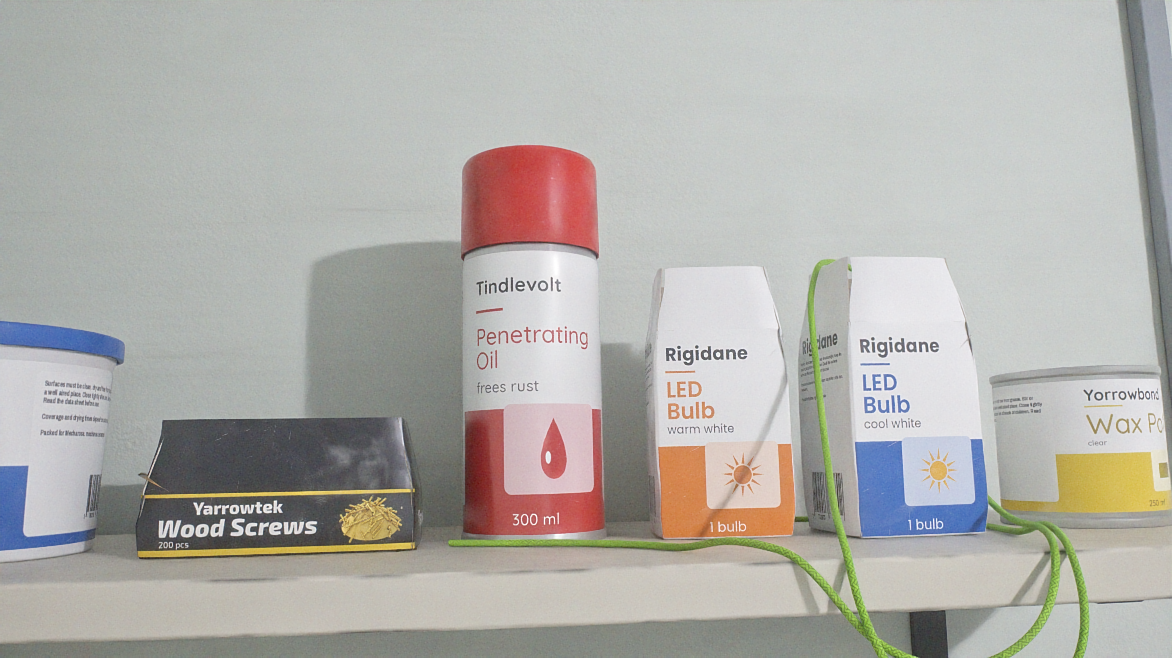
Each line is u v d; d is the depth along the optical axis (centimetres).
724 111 53.1
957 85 54.7
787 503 37.9
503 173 39.0
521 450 37.3
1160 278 53.7
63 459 35.5
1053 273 53.6
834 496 32.7
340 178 50.5
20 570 31.0
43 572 30.4
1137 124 55.4
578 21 53.0
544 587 29.0
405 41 51.9
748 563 29.8
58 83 49.7
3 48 49.7
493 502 37.4
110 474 47.2
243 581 28.2
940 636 49.4
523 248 38.5
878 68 54.3
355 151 50.7
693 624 48.9
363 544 35.1
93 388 37.1
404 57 51.7
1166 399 53.1
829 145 53.4
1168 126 54.1
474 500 38.1
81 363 36.4
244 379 48.5
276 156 50.3
